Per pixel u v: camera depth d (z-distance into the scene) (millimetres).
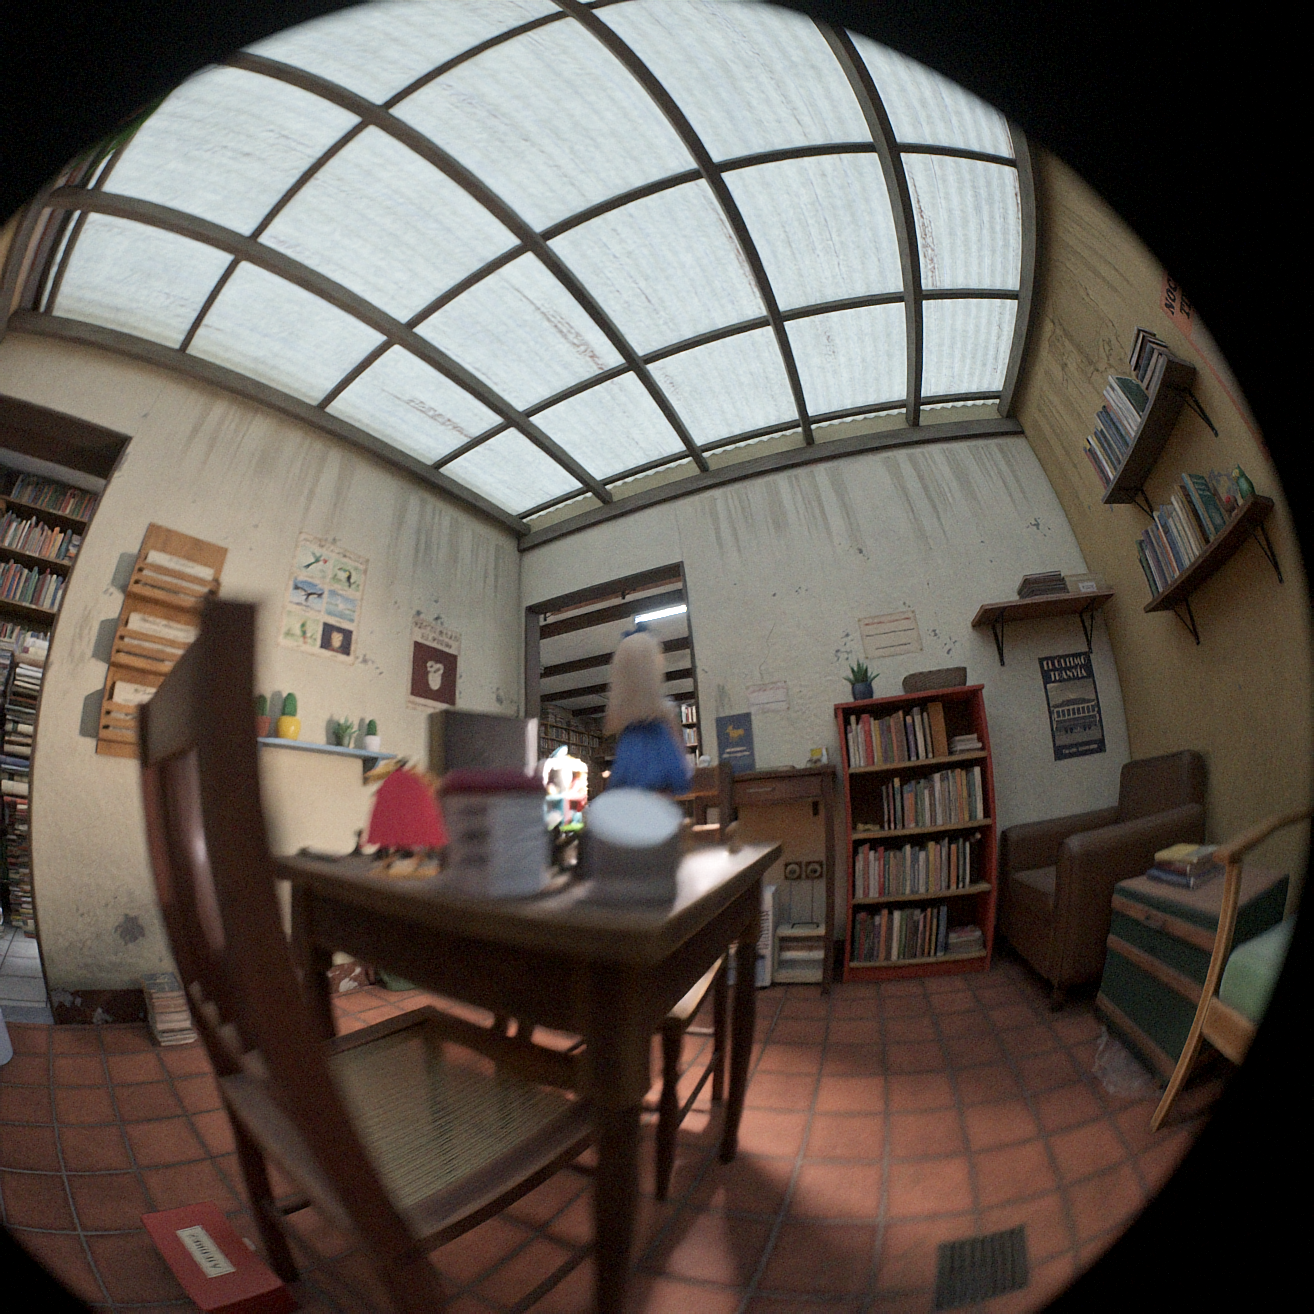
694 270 1198
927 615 1766
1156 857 479
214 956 267
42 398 593
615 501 2818
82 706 974
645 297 1363
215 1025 300
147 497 1148
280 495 1688
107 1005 828
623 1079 307
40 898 731
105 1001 828
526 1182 288
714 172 636
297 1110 171
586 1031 333
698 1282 329
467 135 539
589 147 634
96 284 461
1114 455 595
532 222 971
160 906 362
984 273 668
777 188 701
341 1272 304
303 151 416
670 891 354
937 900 1569
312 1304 203
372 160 564
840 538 2046
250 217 613
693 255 1122
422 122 445
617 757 685
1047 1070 483
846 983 1547
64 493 1536
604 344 1662
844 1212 404
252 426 1522
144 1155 372
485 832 402
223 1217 290
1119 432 503
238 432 1465
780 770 1737
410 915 412
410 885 446
